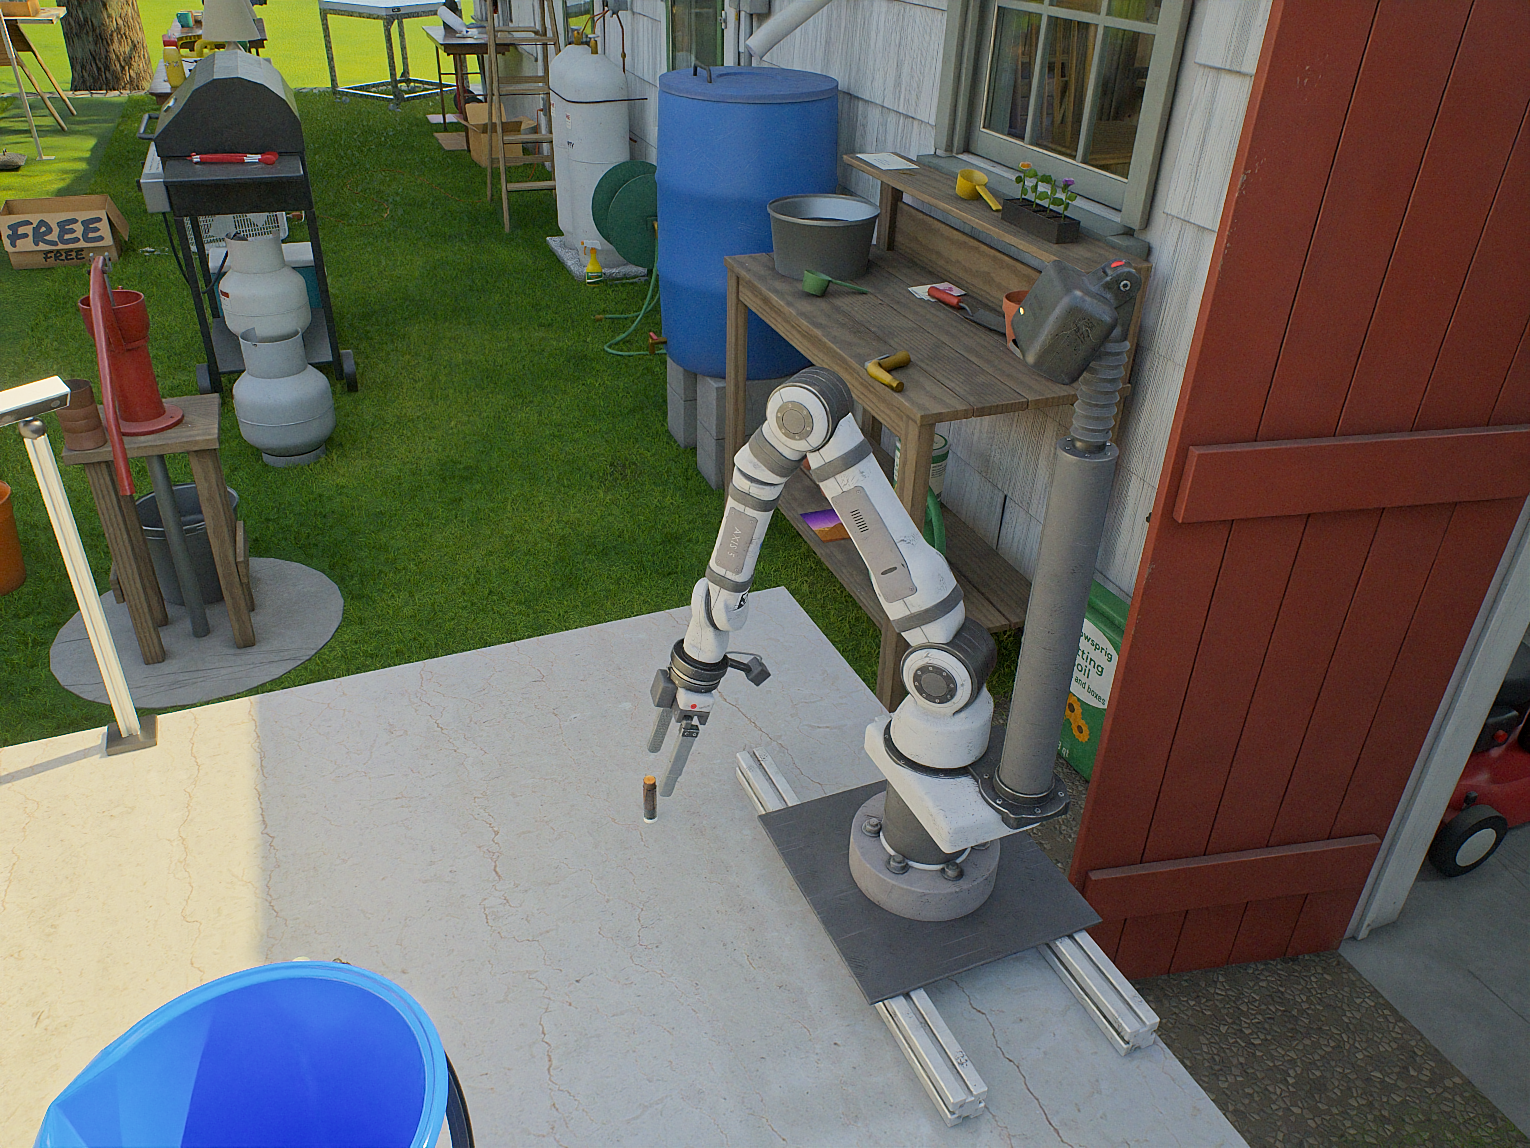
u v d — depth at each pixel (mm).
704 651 1315
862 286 3034
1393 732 1941
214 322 4753
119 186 7146
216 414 2796
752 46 3429
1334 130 1370
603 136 5541
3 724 2724
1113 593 2586
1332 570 1728
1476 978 2212
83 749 1548
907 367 2532
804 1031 1198
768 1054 1173
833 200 3205
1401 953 2257
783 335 2964
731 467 3507
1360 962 2235
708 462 3871
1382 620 1802
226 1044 931
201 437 2682
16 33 8753
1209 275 1452
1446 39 1341
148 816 1443
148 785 1491
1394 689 1888
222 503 2828
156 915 1309
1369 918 2252
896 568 1138
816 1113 1119
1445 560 1762
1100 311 873
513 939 1290
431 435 4163
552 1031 1190
